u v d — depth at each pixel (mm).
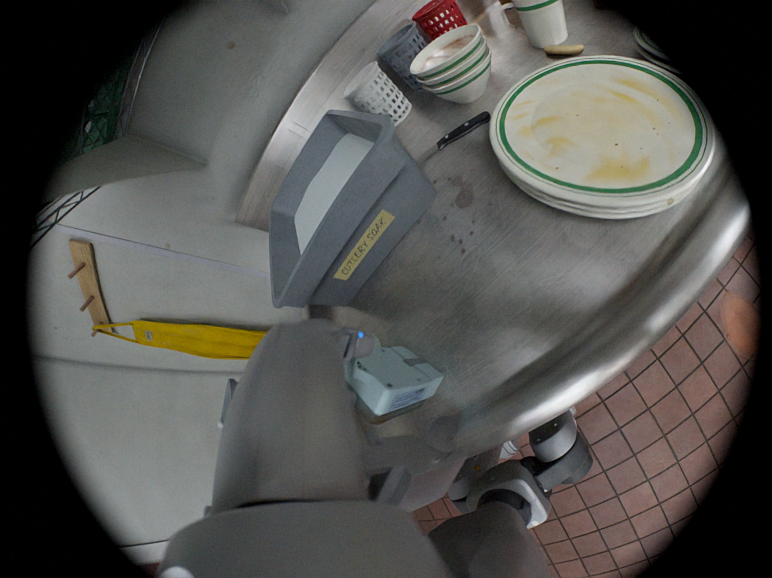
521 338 194
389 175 216
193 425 759
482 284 233
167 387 766
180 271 540
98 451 317
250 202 486
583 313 156
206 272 604
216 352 814
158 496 415
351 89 355
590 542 407
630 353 101
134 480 378
